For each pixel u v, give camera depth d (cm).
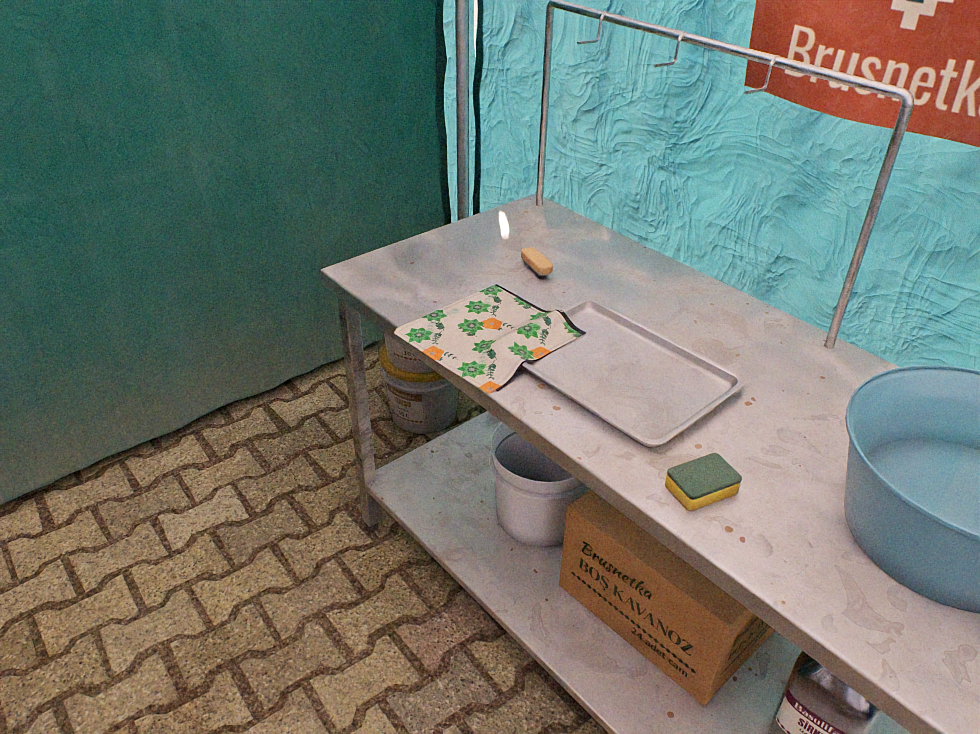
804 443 127.7
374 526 215.7
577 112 223.2
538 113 234.3
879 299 175.4
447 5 247.1
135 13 184.7
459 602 197.8
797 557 108.7
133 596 197.8
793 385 140.1
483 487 205.1
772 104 178.9
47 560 206.3
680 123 198.0
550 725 172.6
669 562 153.3
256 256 233.5
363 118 237.4
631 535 158.7
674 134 200.8
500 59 237.7
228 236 224.7
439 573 205.0
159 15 187.7
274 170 224.8
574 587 175.6
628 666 164.1
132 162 198.6
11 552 208.0
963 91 140.2
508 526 189.8
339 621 192.8
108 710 173.4
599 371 141.9
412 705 175.6
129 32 185.3
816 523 113.8
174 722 171.4
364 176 247.7
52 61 176.4
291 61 213.9
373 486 204.7
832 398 137.3
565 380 139.5
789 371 143.4
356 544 212.3
